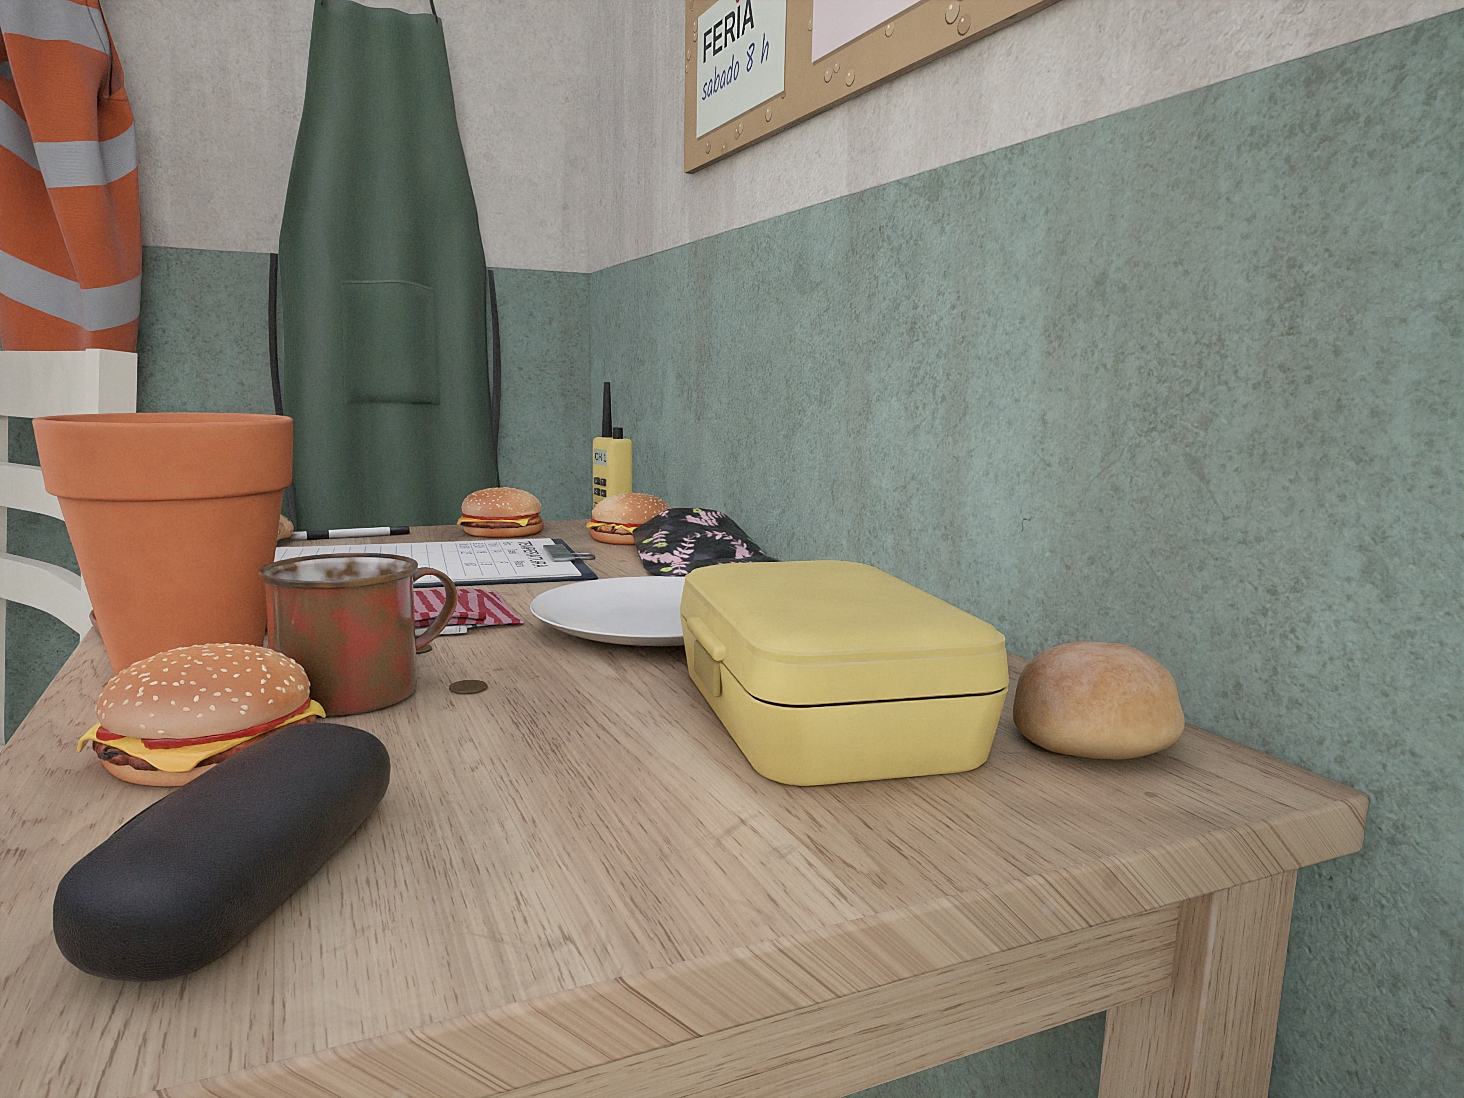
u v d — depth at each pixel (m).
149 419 0.652
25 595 1.142
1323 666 0.500
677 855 0.403
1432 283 0.443
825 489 0.954
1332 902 0.503
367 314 1.458
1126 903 0.414
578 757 0.504
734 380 1.132
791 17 0.935
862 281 0.873
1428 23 0.438
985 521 0.737
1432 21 0.437
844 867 0.396
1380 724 0.475
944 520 0.783
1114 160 0.605
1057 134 0.648
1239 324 0.533
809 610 0.515
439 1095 0.299
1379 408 0.467
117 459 0.540
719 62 1.088
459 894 0.370
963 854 0.409
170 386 1.410
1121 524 0.617
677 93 1.240
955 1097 0.814
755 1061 0.397
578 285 1.627
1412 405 0.454
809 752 0.464
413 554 1.020
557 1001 0.311
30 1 1.148
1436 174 0.439
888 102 0.821
